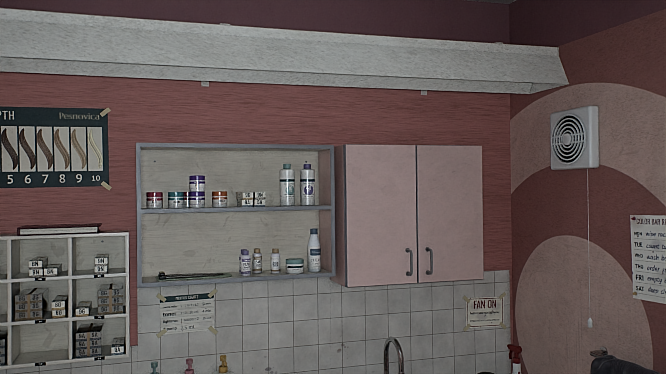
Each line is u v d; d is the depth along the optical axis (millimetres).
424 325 2770
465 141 2848
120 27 1811
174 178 2448
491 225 2886
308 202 2470
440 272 2550
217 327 2493
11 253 2128
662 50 2084
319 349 2622
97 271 2211
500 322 2887
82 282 2346
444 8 2818
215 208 2323
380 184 2472
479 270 2605
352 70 1974
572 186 2510
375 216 2465
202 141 2488
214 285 2491
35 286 2298
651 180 2130
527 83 2406
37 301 2154
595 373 2242
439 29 2810
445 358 2801
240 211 2527
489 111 2886
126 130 2401
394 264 2489
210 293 2484
